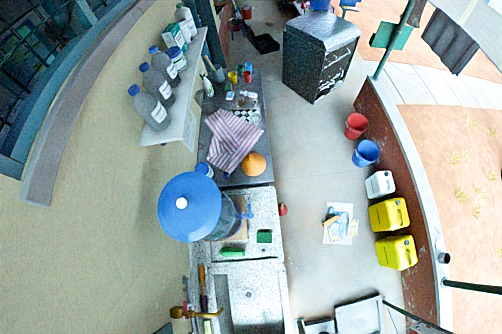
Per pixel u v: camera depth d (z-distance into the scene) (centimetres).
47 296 15.9
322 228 176.4
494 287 50.2
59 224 25.0
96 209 38.1
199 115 139.5
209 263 95.5
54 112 23.8
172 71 66.6
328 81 216.0
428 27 89.0
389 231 170.3
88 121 37.6
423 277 116.2
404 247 128.3
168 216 52.6
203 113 141.9
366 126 198.8
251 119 135.8
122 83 52.2
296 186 195.4
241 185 118.9
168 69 64.1
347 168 201.8
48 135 22.0
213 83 156.2
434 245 109.9
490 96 266.0
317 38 153.9
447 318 81.2
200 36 91.5
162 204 54.4
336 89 252.0
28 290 12.6
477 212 153.5
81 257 28.8
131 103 58.3
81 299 24.0
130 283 43.5
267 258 98.4
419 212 130.4
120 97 51.7
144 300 46.8
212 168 122.1
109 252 39.1
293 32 170.0
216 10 204.8
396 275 150.1
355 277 153.9
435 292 97.8
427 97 249.9
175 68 69.0
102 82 42.2
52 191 22.3
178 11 75.8
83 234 31.6
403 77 268.5
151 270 56.5
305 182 196.9
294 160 207.7
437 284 97.1
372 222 170.8
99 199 40.0
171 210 53.1
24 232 15.7
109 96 46.1
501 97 269.7
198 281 89.6
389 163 173.9
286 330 78.6
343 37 162.2
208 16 191.0
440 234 112.9
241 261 96.1
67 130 27.3
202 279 88.8
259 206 111.3
